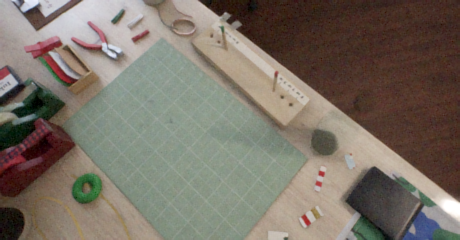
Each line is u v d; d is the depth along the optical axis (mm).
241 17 1777
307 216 511
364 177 521
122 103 596
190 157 552
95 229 512
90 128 577
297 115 579
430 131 1491
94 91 610
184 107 589
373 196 504
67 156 561
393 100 1557
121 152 558
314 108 586
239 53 609
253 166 543
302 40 1707
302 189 529
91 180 532
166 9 685
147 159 552
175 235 503
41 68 633
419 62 1638
